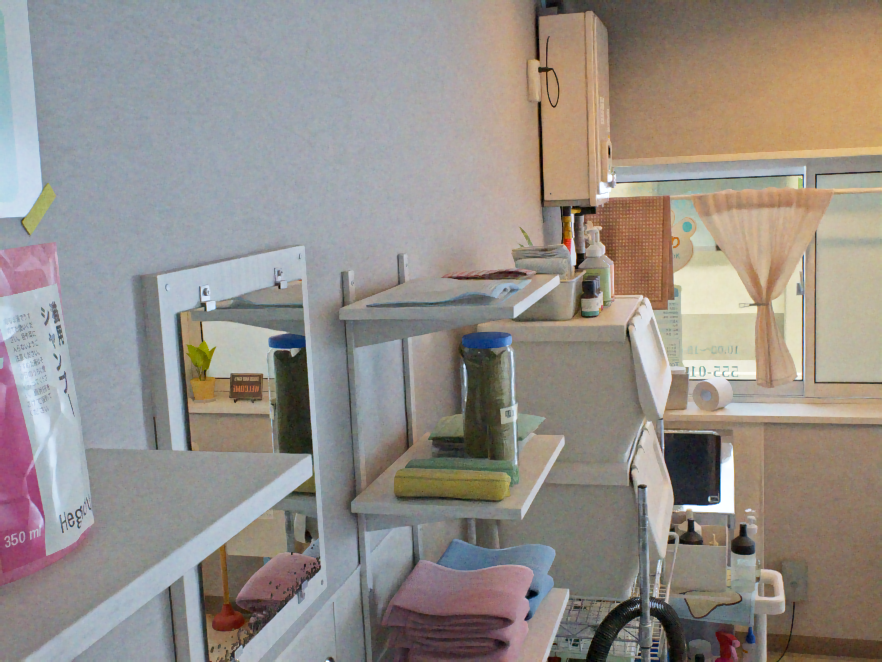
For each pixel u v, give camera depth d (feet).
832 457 12.147
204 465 2.909
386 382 6.004
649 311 8.221
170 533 2.357
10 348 2.126
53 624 1.895
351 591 5.425
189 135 3.818
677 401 12.684
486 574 5.687
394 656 5.744
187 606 3.662
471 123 8.055
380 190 5.923
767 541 12.493
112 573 2.131
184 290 3.657
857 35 11.390
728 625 9.635
